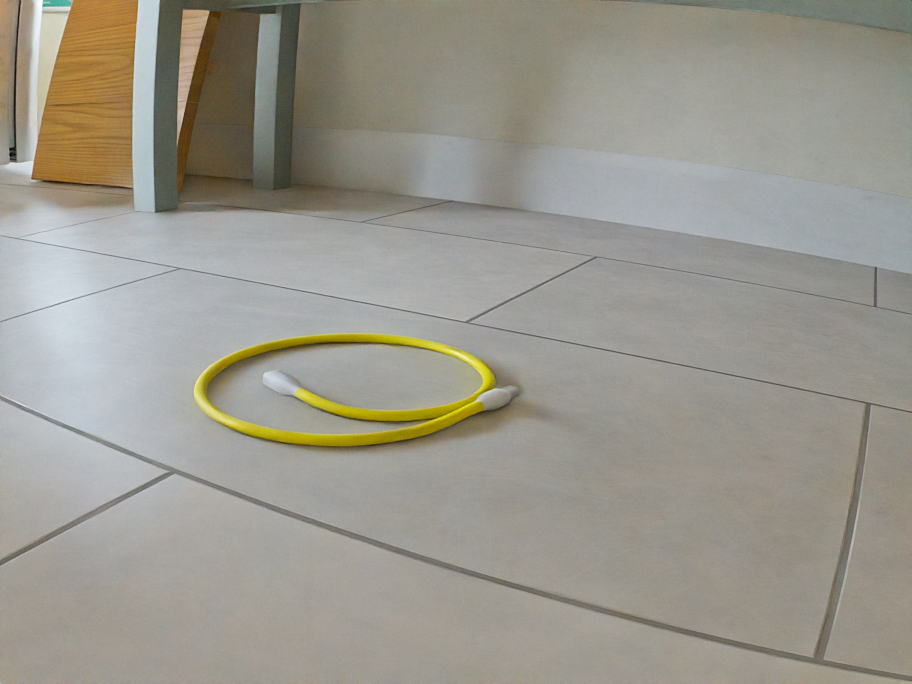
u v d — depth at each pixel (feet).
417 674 0.816
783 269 2.884
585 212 3.604
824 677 0.805
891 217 2.986
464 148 3.733
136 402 1.458
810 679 0.804
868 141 2.936
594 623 0.921
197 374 1.610
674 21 3.068
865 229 3.061
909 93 2.759
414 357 1.777
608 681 0.814
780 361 1.883
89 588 0.903
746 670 0.828
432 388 1.614
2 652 0.751
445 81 3.665
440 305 2.164
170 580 0.944
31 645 0.774
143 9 2.884
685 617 0.934
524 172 3.650
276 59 3.636
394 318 2.035
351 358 1.749
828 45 2.824
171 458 1.260
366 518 1.135
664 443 1.423
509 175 3.689
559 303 2.245
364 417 1.443
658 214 3.454
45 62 8.003
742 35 2.969
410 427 1.388
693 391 1.670
